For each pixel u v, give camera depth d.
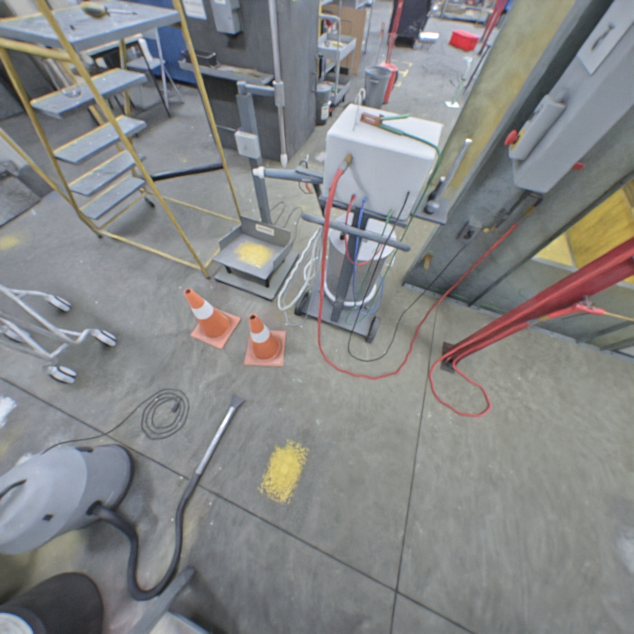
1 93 2.855
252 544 1.092
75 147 1.338
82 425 1.304
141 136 2.884
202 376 1.466
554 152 0.703
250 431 1.325
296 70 2.243
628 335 1.517
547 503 1.219
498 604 1.030
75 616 0.881
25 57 2.773
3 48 0.840
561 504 1.219
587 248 2.045
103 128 1.459
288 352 1.570
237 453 1.270
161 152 2.724
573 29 0.716
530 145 0.765
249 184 2.488
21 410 1.328
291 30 1.971
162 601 0.823
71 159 1.277
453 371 1.545
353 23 3.806
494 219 1.249
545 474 1.283
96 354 1.507
